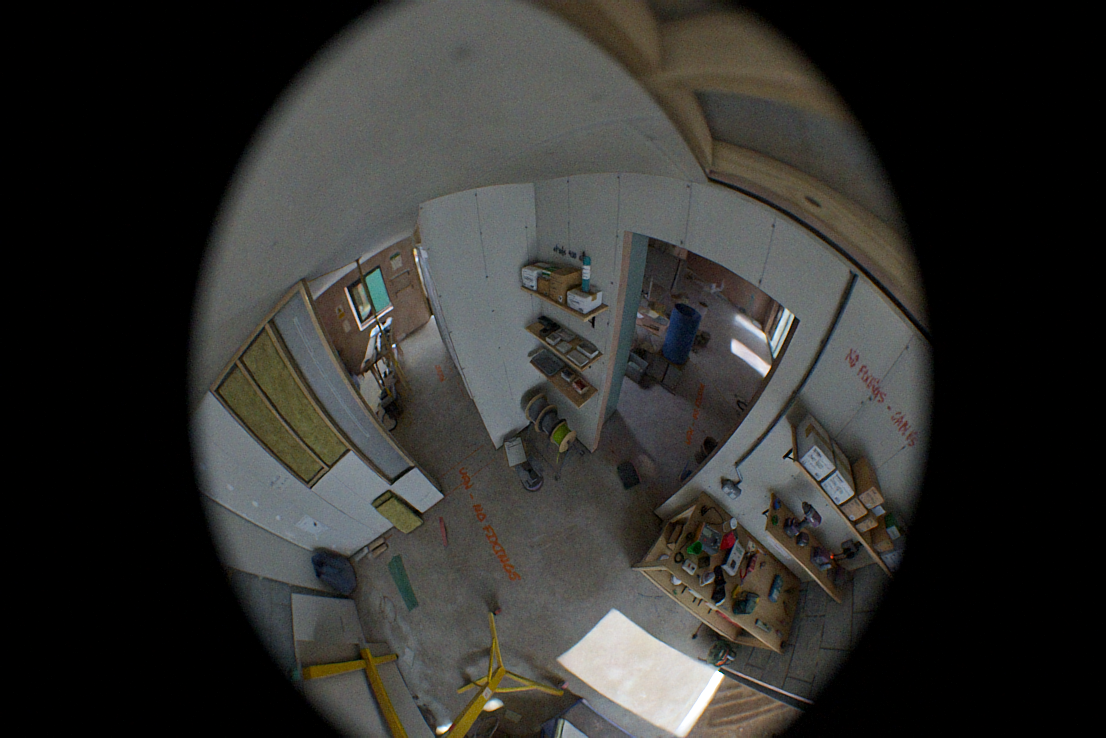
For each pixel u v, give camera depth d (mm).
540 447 2405
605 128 249
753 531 747
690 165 317
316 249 230
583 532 1725
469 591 1236
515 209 1174
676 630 837
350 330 3042
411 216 972
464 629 929
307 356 492
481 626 994
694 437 2354
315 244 197
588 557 1548
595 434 2072
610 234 953
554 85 108
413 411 2752
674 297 4323
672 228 676
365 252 1401
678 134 181
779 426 536
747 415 706
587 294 1122
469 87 79
